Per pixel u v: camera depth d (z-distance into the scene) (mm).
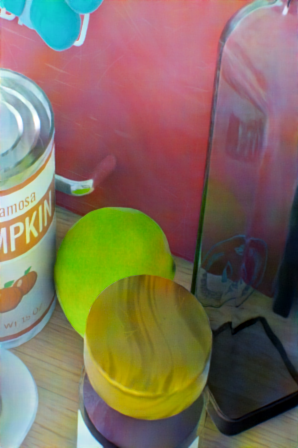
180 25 615
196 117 617
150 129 628
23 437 553
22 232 558
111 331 490
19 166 540
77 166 655
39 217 563
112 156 639
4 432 561
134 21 622
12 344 607
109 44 627
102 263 573
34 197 550
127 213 589
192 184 629
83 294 578
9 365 583
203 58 612
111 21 626
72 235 589
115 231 579
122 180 646
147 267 577
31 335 612
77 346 614
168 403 474
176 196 635
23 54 645
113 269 572
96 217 589
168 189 636
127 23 623
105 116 636
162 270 585
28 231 561
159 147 629
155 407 474
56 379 597
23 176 534
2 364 584
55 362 605
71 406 587
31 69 645
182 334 492
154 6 619
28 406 564
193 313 501
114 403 479
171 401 475
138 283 510
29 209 552
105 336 487
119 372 475
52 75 641
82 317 584
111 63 628
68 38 430
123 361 479
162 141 627
